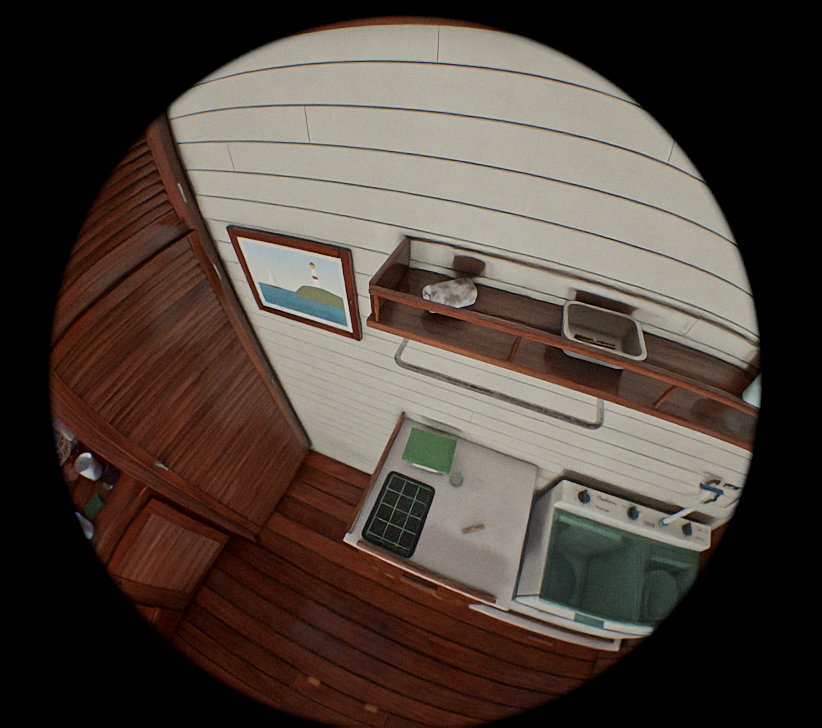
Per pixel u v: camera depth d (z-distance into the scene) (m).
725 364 0.526
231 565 1.602
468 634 1.434
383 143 0.511
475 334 0.558
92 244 0.548
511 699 1.228
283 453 1.635
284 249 0.781
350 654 1.373
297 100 0.498
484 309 0.601
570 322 0.571
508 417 0.957
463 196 0.532
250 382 1.219
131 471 0.823
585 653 1.339
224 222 0.800
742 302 0.438
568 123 0.389
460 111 0.432
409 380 1.017
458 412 1.045
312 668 1.323
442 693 1.266
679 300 0.504
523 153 0.444
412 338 0.565
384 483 1.052
